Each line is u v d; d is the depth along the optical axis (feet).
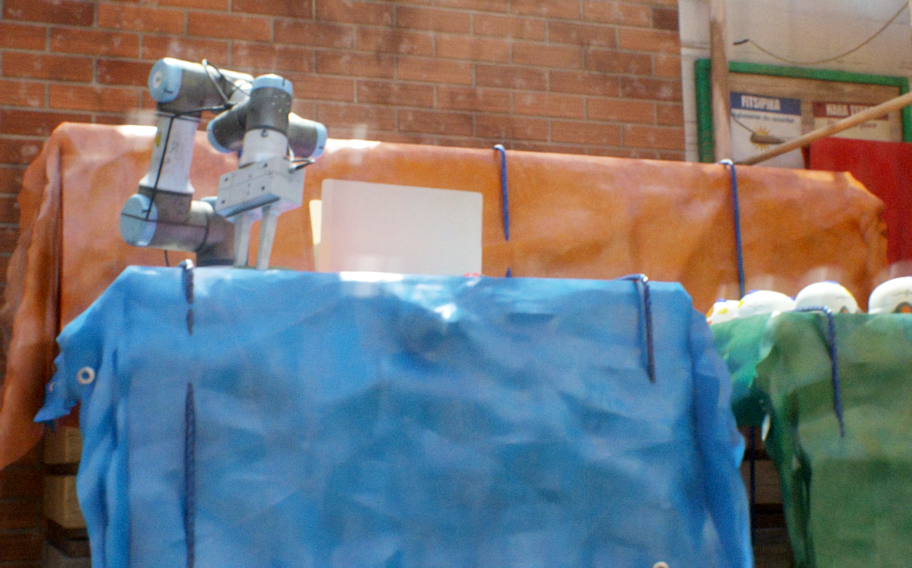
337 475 5.459
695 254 9.497
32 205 8.156
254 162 6.294
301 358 5.454
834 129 11.345
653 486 5.836
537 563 5.693
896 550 6.197
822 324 6.467
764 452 9.751
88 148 8.223
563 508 5.756
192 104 7.145
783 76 13.472
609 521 5.836
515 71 12.548
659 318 6.136
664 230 9.505
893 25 14.141
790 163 13.356
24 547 10.492
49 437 9.763
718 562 5.908
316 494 5.429
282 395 5.409
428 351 5.736
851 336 6.494
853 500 6.246
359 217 7.505
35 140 10.966
